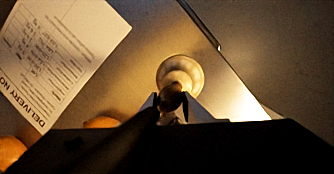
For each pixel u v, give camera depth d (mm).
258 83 1151
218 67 304
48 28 308
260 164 57
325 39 1045
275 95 1161
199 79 299
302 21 1033
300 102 1159
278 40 1075
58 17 301
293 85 1135
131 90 327
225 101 318
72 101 342
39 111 352
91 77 326
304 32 1048
